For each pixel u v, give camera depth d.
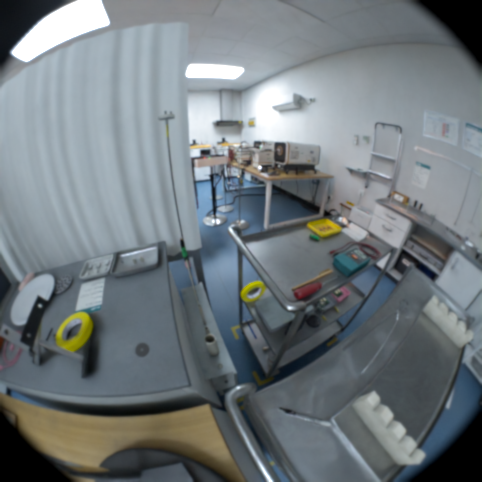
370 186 1.978
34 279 0.366
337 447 0.130
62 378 0.165
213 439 0.167
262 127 4.104
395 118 1.256
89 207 0.512
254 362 0.983
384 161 1.651
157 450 0.116
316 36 1.146
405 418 0.118
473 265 0.539
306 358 0.976
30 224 0.380
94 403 0.197
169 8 0.602
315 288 0.460
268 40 1.465
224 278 1.689
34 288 0.346
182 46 0.349
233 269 1.802
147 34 0.266
